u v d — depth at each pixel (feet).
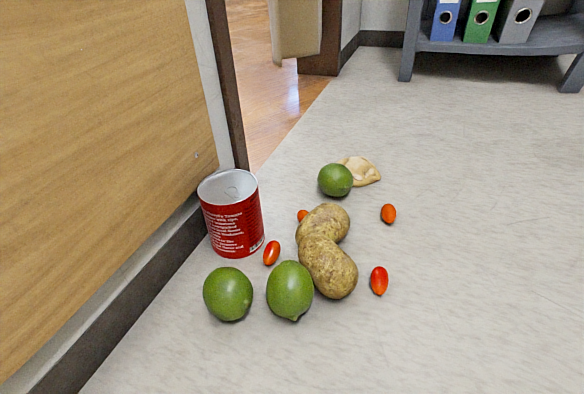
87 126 1.067
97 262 1.206
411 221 1.864
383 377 1.245
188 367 1.322
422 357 1.291
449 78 3.407
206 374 1.297
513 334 1.336
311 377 1.262
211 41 1.608
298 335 1.394
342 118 2.885
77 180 1.071
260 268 1.677
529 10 2.840
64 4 0.934
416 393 1.195
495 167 2.196
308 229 1.638
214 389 1.252
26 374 1.088
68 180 1.043
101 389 1.278
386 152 2.423
